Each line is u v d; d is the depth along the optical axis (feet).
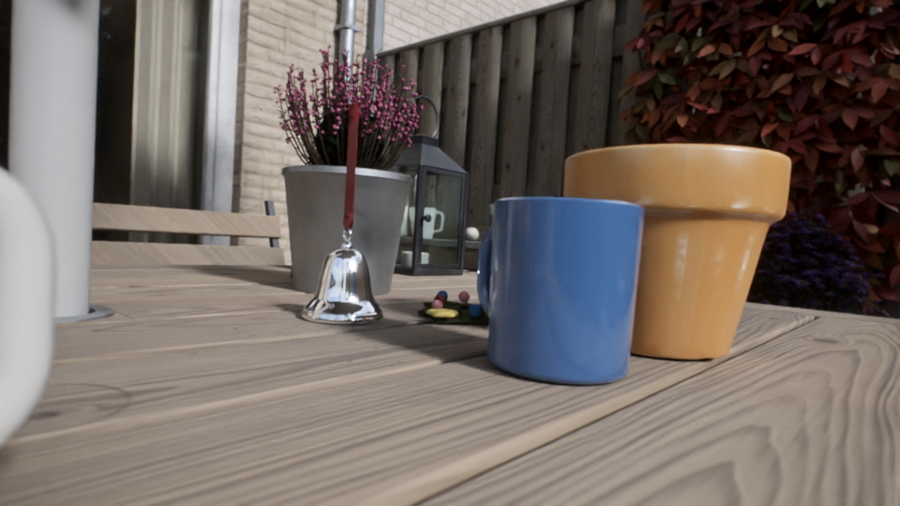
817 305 4.746
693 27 5.997
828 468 0.594
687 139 6.159
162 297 1.601
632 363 1.073
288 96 1.880
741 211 1.017
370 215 1.891
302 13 9.199
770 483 0.545
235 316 1.335
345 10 9.522
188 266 2.771
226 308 1.459
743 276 1.094
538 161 7.693
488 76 8.305
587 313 0.850
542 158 7.650
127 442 0.547
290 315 1.402
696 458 0.600
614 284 0.860
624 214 0.857
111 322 1.185
